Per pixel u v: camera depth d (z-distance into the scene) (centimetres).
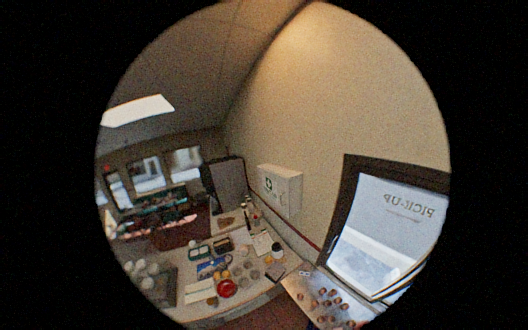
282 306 69.7
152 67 27.6
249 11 17.2
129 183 169.3
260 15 20.5
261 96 69.8
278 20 24.4
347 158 32.6
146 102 58.3
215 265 65.6
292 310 63.4
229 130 213.7
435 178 8.6
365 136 24.6
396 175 19.1
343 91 25.3
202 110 149.0
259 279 57.0
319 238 52.4
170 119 135.3
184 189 284.8
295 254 77.0
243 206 122.8
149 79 35.6
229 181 139.7
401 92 11.3
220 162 127.7
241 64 63.2
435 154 8.0
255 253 81.1
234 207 152.2
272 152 76.8
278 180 56.2
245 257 76.7
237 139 162.4
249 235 102.8
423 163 11.3
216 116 205.1
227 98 128.9
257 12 18.4
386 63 10.5
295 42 29.4
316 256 57.1
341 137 32.0
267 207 114.7
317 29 18.7
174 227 197.0
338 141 33.5
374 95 17.9
